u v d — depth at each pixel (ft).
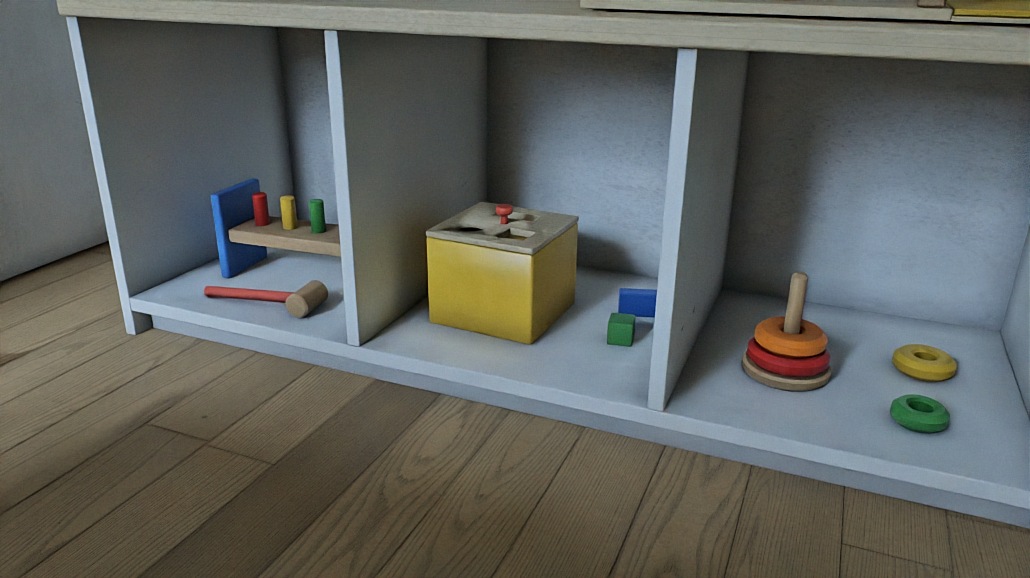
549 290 3.363
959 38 2.051
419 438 2.994
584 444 2.969
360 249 3.140
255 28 4.182
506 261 3.195
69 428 3.029
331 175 4.544
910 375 3.053
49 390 3.290
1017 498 2.434
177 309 3.590
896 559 2.417
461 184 3.889
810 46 2.191
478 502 2.646
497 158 4.103
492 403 3.210
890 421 2.771
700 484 2.751
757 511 2.620
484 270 3.256
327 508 2.608
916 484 2.645
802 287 2.934
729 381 3.021
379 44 3.036
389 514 2.584
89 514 2.567
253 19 2.859
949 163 3.310
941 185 3.350
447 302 3.394
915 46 2.095
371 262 3.231
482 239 3.222
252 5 2.842
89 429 3.024
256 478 2.753
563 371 3.079
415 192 3.477
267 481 2.738
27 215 4.384
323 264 4.115
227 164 4.149
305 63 4.351
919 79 3.246
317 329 3.400
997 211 3.303
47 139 4.431
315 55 4.309
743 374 3.074
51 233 4.541
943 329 3.472
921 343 3.342
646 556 2.416
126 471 2.782
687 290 2.885
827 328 3.468
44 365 3.488
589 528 2.532
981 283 3.422
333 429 3.044
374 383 3.375
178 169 3.847
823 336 2.980
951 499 2.616
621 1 2.535
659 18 2.332
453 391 3.266
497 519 2.567
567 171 3.978
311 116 4.456
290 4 2.791
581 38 2.427
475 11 2.540
